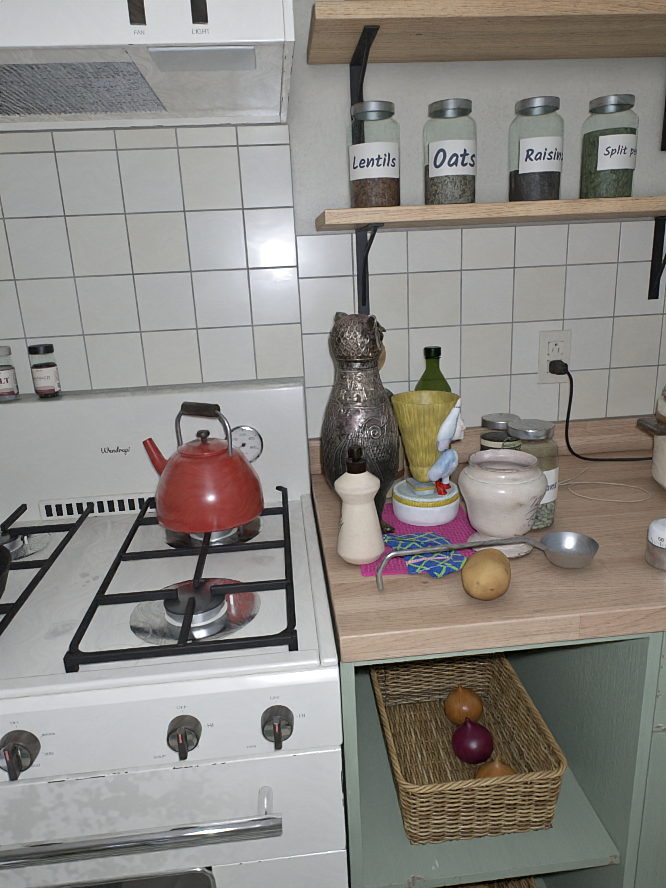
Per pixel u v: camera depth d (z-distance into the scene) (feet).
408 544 3.167
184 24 2.382
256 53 2.680
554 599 2.718
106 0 2.337
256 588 2.936
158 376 4.210
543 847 3.181
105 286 4.022
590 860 3.116
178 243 3.993
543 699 3.993
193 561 3.445
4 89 3.065
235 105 3.538
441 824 3.165
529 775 3.093
